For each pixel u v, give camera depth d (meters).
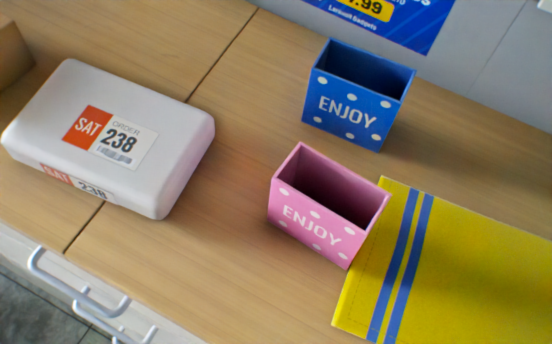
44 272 0.597
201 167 0.587
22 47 0.607
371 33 0.646
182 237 0.546
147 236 0.545
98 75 0.584
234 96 0.636
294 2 0.668
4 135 0.545
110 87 0.577
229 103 0.631
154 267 0.530
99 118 0.557
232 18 0.696
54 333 1.356
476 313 0.523
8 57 0.598
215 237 0.548
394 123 0.629
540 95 0.596
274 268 0.536
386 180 0.589
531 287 0.539
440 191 0.589
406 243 0.552
